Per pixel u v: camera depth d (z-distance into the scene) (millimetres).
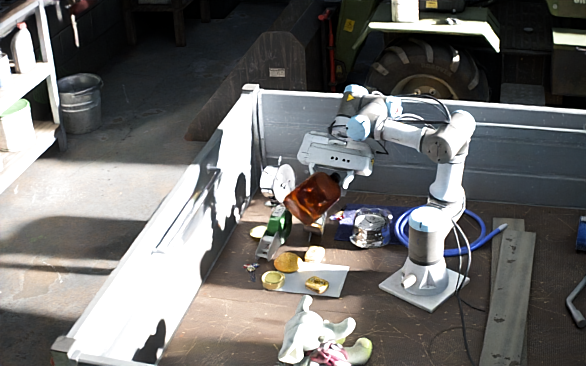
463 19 3696
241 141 2543
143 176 4003
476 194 2567
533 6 4413
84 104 4376
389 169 2603
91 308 1672
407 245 2360
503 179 2518
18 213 3760
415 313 2112
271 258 2367
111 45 5447
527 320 2051
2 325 3030
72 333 1603
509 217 2478
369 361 1964
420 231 2084
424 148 2017
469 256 2143
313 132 2234
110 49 5438
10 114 3868
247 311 2161
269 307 2171
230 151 2439
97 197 3850
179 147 4252
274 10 6154
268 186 2489
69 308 3112
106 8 5323
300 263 2301
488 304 2121
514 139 2448
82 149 4303
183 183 2110
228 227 2473
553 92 3598
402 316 2105
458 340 2007
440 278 2146
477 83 3662
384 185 2635
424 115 2484
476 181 2545
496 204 2548
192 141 4303
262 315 2143
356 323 2092
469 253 2144
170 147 4258
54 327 3012
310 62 4031
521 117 2405
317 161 2185
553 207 2511
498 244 2318
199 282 2263
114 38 5480
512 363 1852
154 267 1954
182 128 4448
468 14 3757
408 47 3735
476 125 2411
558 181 2472
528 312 2079
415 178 2595
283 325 2103
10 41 4275
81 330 1615
